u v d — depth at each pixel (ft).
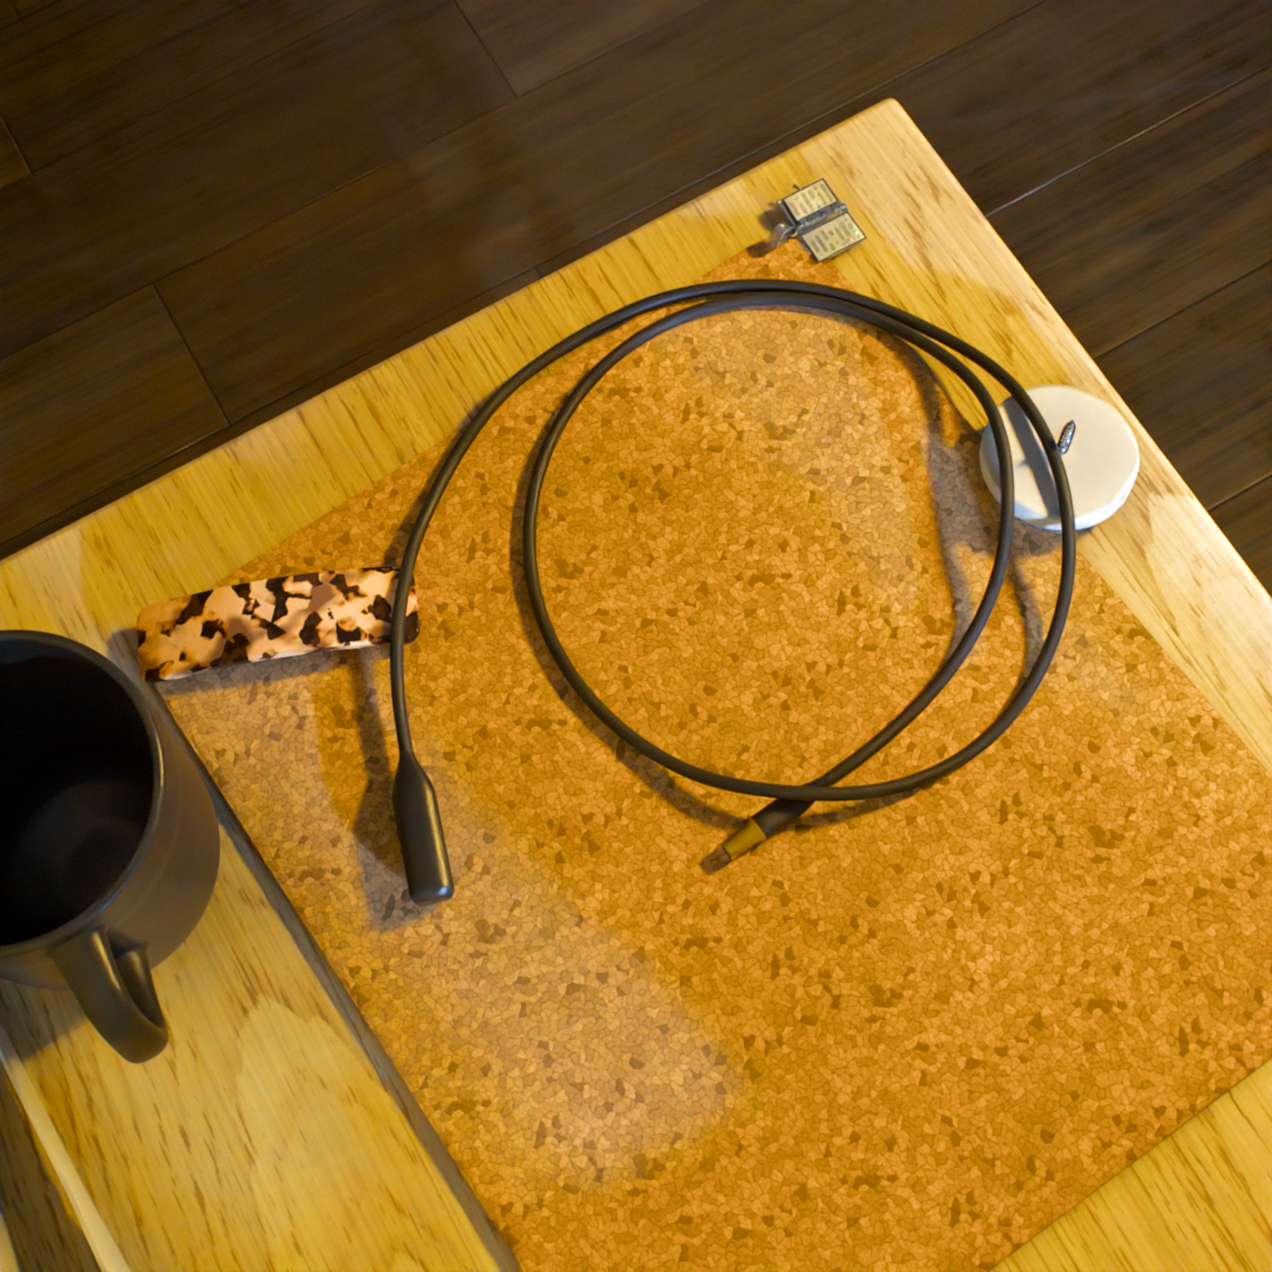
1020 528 2.214
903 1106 1.994
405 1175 2.010
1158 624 2.177
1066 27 5.816
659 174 5.714
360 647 2.183
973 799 2.105
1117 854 2.075
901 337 2.297
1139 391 5.376
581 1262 1.958
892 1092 2.000
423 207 5.721
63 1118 2.051
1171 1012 2.013
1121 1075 1.993
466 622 2.212
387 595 2.202
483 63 5.890
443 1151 2.017
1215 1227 1.947
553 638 2.183
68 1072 2.068
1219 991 2.017
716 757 2.138
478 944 2.079
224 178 5.796
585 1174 1.988
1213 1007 2.012
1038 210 5.598
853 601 2.194
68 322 5.650
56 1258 2.001
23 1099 1.989
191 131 5.863
